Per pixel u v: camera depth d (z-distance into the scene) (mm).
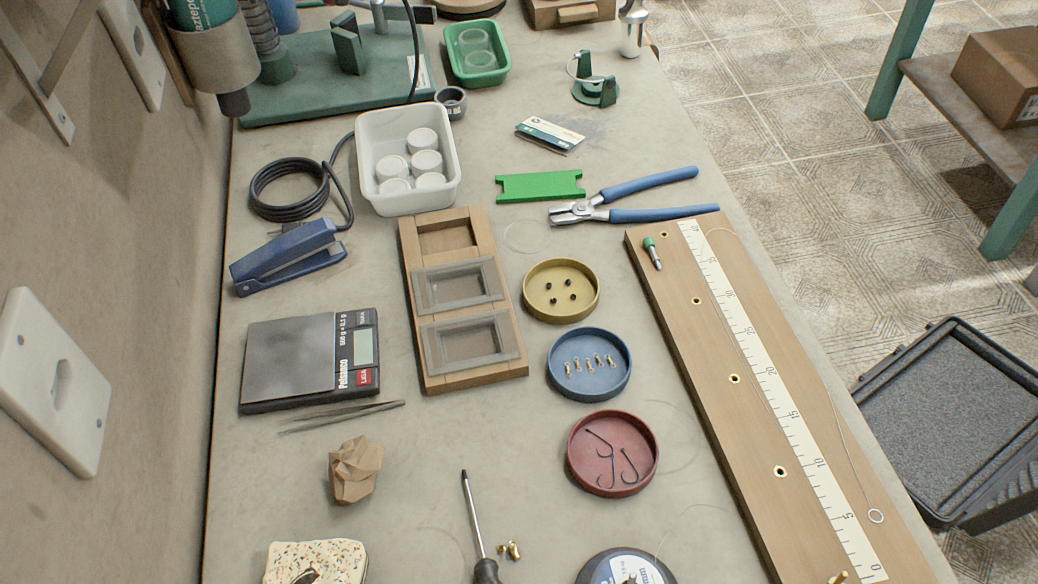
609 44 1142
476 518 659
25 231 496
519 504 675
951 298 1886
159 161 772
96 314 573
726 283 808
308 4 1238
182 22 821
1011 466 1538
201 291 827
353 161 989
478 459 705
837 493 653
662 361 769
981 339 1752
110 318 595
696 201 917
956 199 2108
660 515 664
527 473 694
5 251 469
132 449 592
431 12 1102
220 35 831
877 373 1687
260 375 749
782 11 2763
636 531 656
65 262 541
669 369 762
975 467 1569
